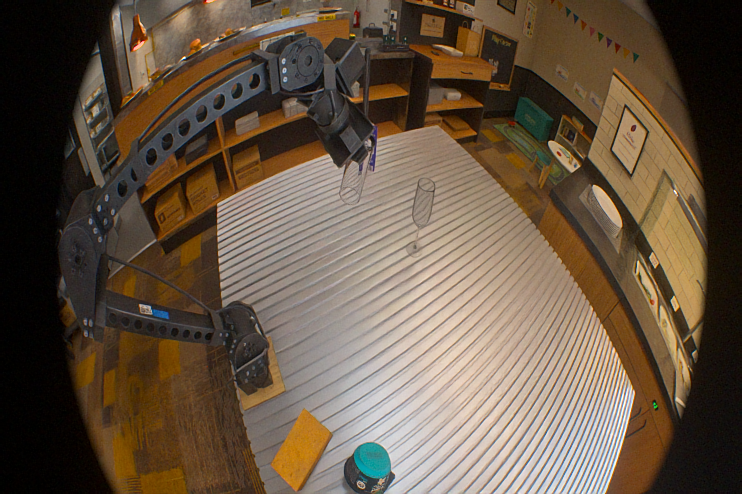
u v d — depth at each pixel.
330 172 1.038
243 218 0.849
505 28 2.590
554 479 0.396
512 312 0.715
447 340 0.656
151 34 2.138
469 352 0.638
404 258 0.816
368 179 1.020
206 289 1.499
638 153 0.732
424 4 1.785
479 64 2.168
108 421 0.582
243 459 0.945
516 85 3.495
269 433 0.481
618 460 0.554
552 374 0.588
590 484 0.342
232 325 0.403
